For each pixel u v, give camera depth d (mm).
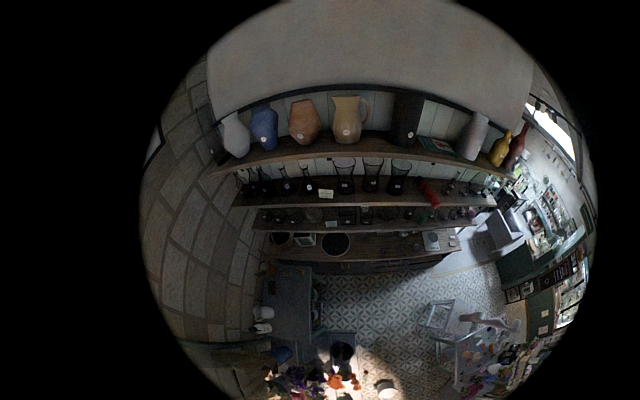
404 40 263
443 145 591
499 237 1884
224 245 610
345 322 1514
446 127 614
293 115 395
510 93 319
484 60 223
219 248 556
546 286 660
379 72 419
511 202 2410
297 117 400
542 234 1382
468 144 526
